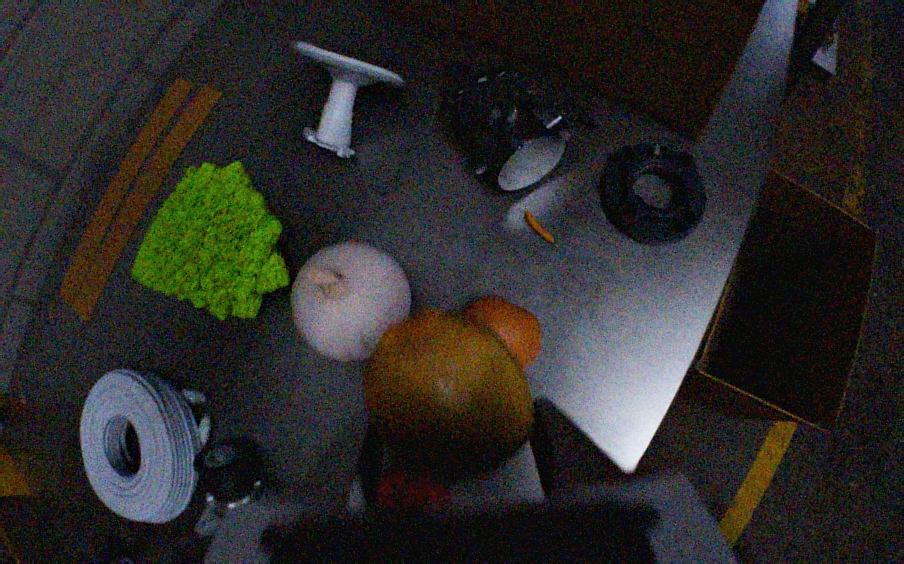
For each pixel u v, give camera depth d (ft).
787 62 1.378
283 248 1.548
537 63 1.531
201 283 1.222
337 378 1.409
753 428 3.357
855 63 3.862
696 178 1.311
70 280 1.747
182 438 1.323
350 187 1.555
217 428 1.443
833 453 3.097
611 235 1.361
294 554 0.167
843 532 2.848
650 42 1.108
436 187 1.497
